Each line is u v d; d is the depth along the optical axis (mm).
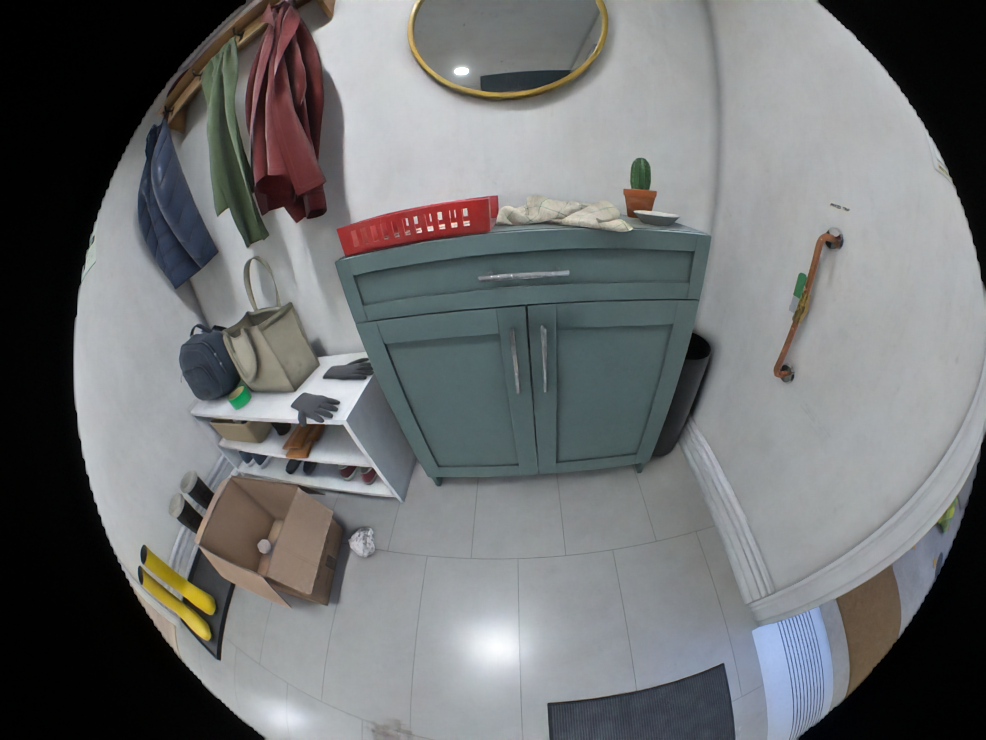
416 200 699
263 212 460
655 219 515
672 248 495
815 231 369
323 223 697
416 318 566
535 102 558
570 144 630
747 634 421
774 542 490
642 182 589
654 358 659
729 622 475
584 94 542
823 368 403
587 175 682
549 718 339
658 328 610
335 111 497
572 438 817
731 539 666
